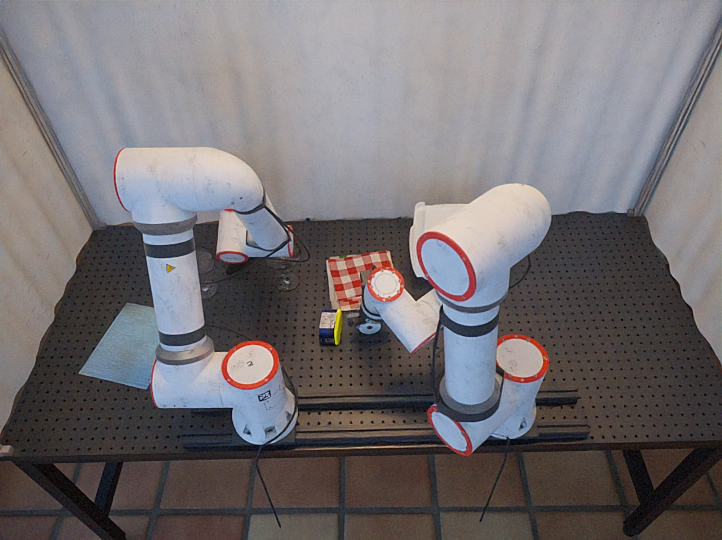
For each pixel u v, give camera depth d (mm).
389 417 1326
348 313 1370
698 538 1816
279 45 1367
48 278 1533
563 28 1348
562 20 1335
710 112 1413
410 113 1515
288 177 1666
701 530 1832
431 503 1911
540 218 828
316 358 1441
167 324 1090
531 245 835
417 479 1965
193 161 975
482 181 1691
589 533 1833
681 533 1827
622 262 1642
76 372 1427
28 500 1942
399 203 1749
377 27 1335
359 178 1679
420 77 1436
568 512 1880
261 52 1380
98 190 1691
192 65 1403
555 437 1277
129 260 1688
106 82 1435
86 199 1699
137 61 1392
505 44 1371
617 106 1513
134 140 1560
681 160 1550
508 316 1518
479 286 789
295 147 1593
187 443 1271
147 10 1299
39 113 1464
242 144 1583
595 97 1480
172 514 1904
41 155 1509
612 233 1723
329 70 1415
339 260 1632
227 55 1387
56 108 1486
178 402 1143
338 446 1280
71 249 1672
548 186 1714
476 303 836
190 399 1137
